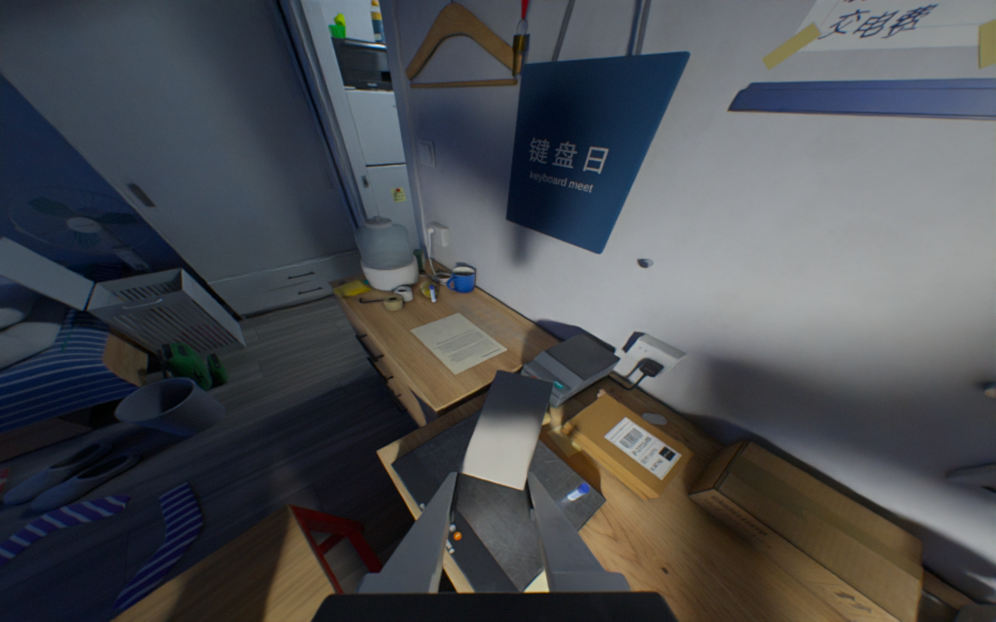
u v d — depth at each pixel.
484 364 0.751
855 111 0.287
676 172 0.434
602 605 0.078
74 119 1.065
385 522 1.031
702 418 0.620
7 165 1.338
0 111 1.241
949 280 0.301
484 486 0.482
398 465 0.508
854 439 0.433
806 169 0.337
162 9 1.027
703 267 0.471
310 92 1.387
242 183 1.456
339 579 0.904
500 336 0.845
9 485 1.085
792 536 0.401
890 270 0.327
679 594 0.404
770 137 0.346
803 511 0.427
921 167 0.281
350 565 0.932
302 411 1.384
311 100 1.430
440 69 0.688
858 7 0.265
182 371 1.306
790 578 0.423
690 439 0.598
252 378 1.536
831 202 0.335
